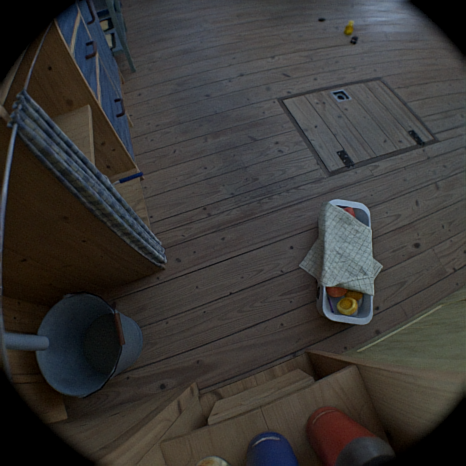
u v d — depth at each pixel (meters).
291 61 1.587
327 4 2.022
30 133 0.296
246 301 0.948
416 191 1.148
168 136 1.307
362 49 1.673
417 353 0.483
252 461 0.317
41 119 0.330
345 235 0.945
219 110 1.385
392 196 1.136
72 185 0.412
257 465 0.294
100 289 0.945
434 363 0.376
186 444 0.398
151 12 1.985
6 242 0.489
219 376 0.839
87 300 0.742
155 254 0.772
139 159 1.245
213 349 0.878
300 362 0.811
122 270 0.859
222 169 1.210
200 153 1.254
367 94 1.446
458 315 0.578
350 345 0.874
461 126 1.351
